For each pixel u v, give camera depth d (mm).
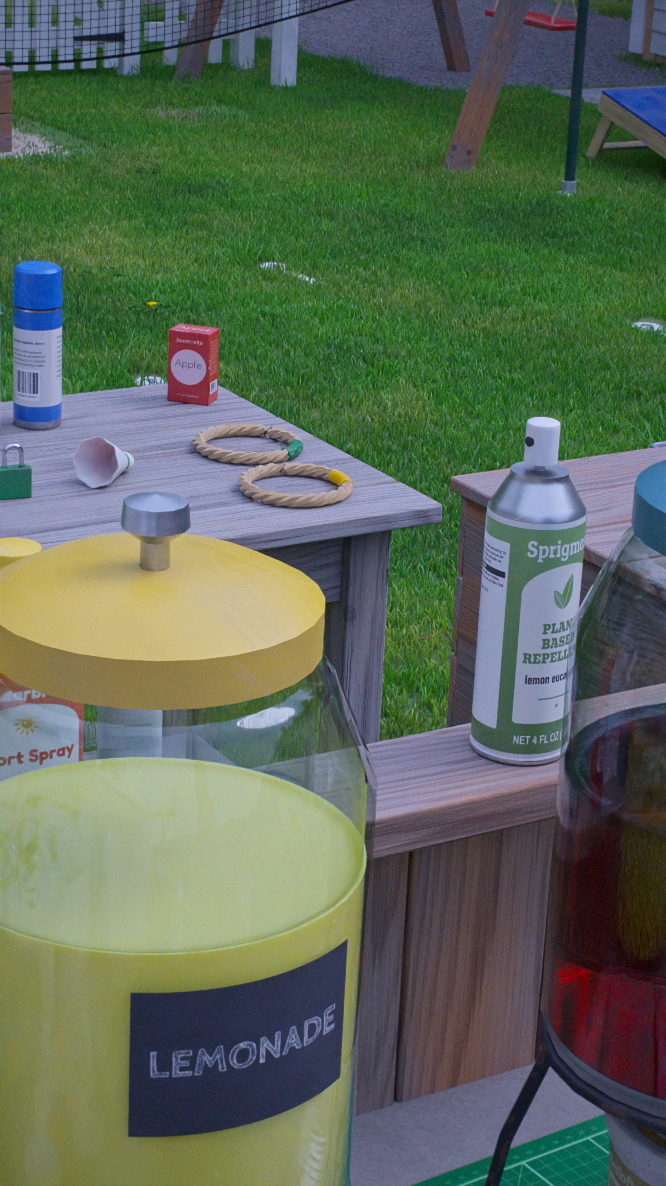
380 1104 1452
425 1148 1415
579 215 8596
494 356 6677
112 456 3114
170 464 3171
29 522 2927
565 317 7134
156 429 3318
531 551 1334
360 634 3117
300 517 2991
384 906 1401
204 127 10014
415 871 1406
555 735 1381
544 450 1333
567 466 3785
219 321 6949
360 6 14348
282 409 6105
